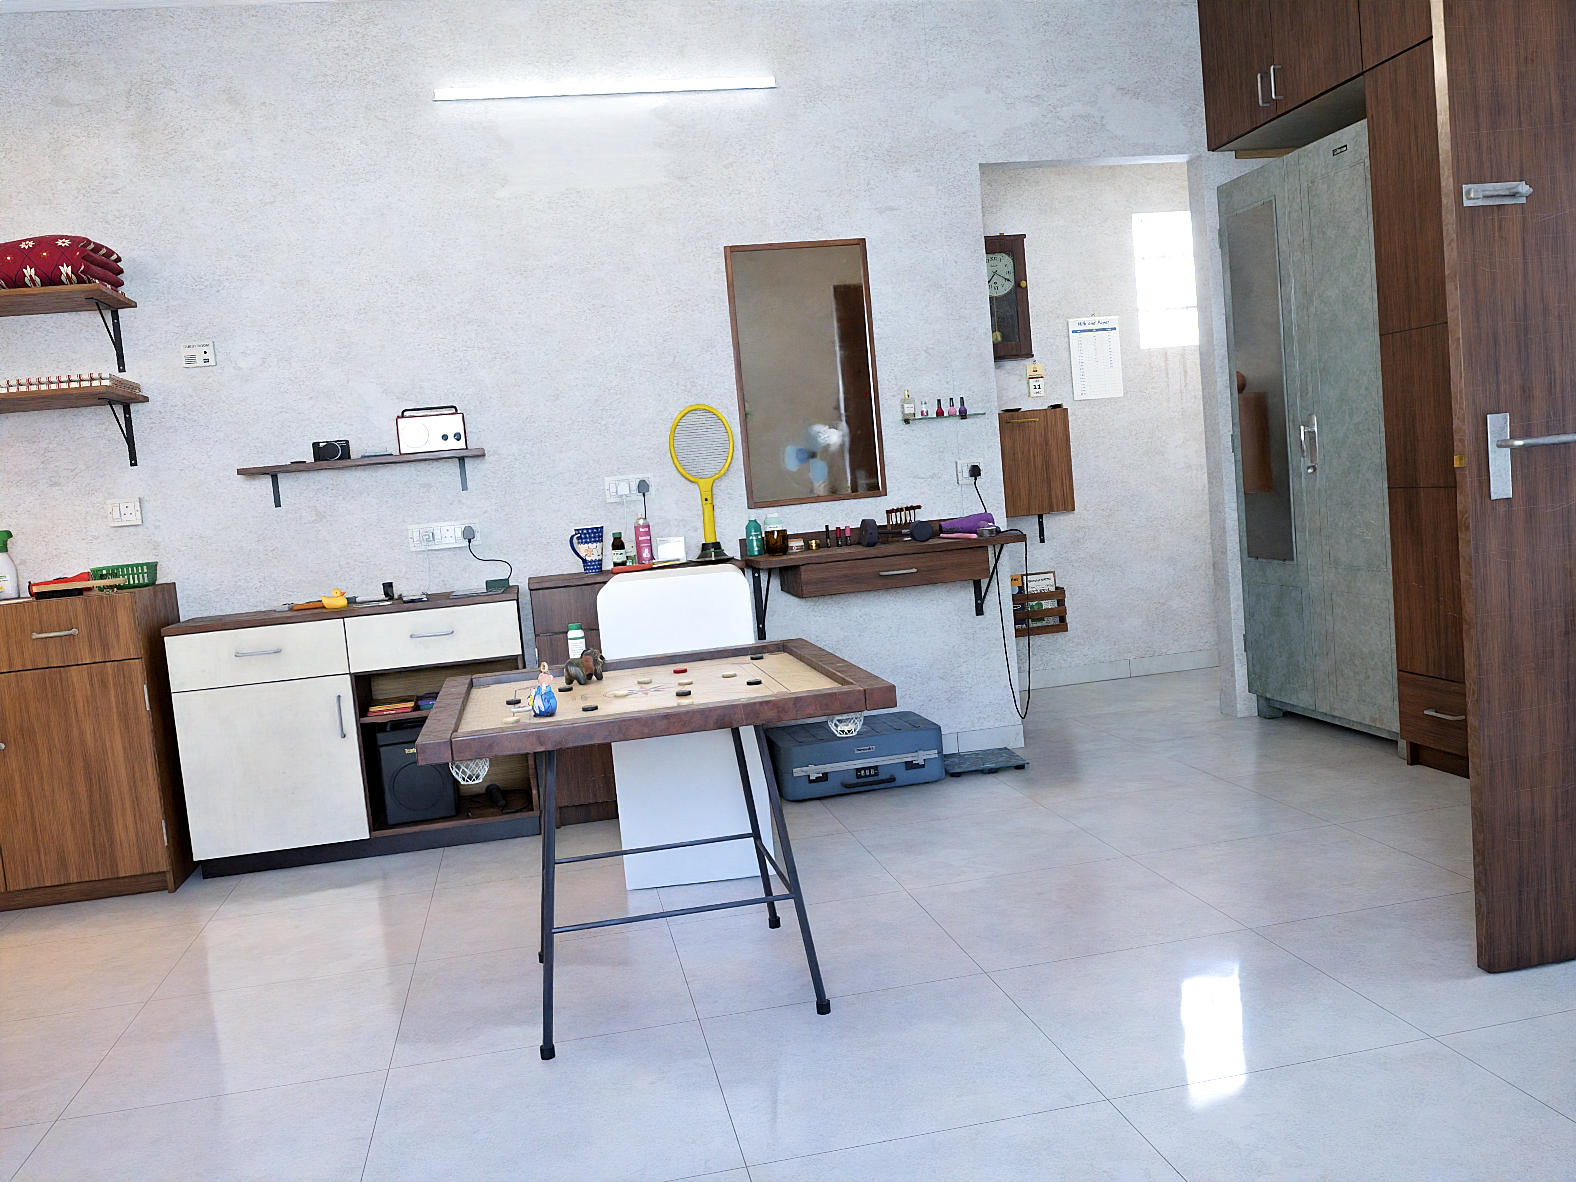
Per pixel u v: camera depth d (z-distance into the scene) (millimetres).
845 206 4610
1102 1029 2424
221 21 4195
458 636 4074
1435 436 3784
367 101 4294
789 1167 2037
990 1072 2295
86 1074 2625
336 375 4333
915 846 3712
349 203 4305
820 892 3378
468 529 4395
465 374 4410
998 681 4831
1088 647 6086
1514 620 2442
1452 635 3801
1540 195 2390
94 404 4142
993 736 4829
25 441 4170
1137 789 4108
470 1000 2850
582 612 4223
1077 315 5970
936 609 4769
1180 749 4591
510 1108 2321
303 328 4304
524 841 4152
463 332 4399
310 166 4275
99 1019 2923
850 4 4566
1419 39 3667
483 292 4403
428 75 4324
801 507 4652
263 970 3157
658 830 3527
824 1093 2273
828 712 2416
